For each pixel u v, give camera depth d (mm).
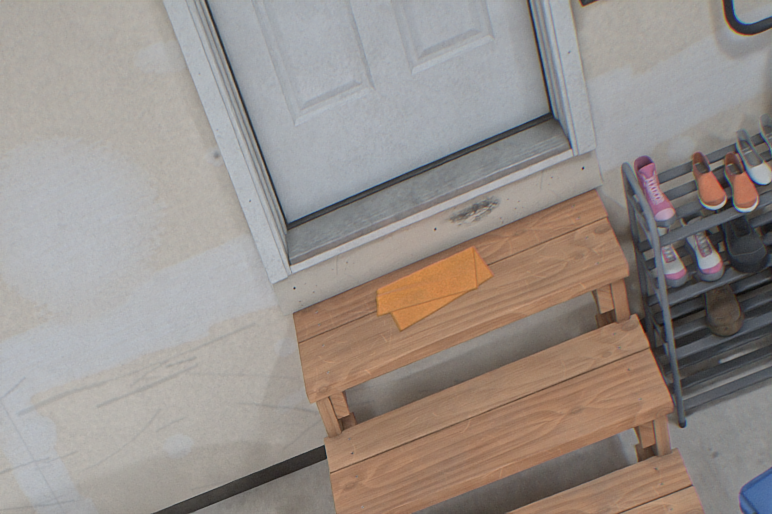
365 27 3370
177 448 4067
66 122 3361
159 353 3839
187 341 3821
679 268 3424
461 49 3434
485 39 3421
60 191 3484
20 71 3263
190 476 4142
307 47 3393
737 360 3676
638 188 3326
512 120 3569
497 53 3442
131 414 3970
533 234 3585
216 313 3769
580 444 3363
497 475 3405
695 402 3649
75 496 4153
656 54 3368
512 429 3446
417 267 3689
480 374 3986
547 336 3916
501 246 3607
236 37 3359
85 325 3756
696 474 3565
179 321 3776
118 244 3600
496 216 3629
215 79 3290
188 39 3213
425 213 3584
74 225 3551
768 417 3579
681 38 3344
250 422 4028
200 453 4087
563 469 3755
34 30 3200
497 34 3408
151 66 3286
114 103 3340
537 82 3503
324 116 3520
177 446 4062
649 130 3508
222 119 3356
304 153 3584
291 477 4152
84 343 3795
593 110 3458
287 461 4130
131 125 3383
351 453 3619
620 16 3295
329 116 3521
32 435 3987
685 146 3546
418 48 3423
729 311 3482
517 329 3891
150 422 3995
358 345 3594
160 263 3650
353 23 3366
